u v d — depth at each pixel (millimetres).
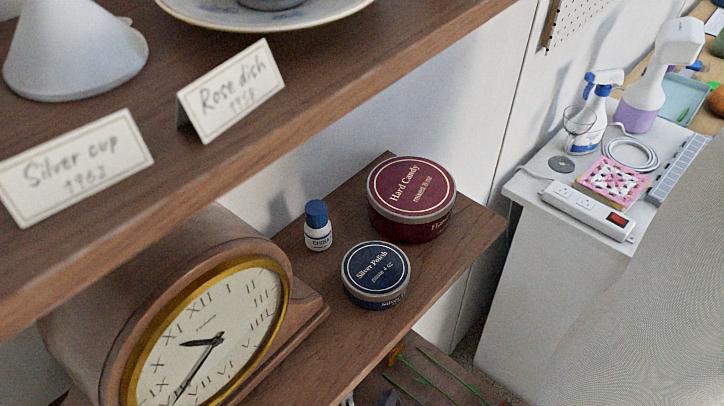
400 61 294
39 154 201
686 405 666
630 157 1281
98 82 262
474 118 938
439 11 324
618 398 719
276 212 626
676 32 1157
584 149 1270
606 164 1226
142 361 348
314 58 287
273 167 579
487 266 1584
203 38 301
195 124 233
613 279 1144
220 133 243
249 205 581
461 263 615
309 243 618
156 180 222
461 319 1656
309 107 257
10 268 191
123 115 217
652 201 1172
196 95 232
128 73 271
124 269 358
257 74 255
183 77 274
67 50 255
